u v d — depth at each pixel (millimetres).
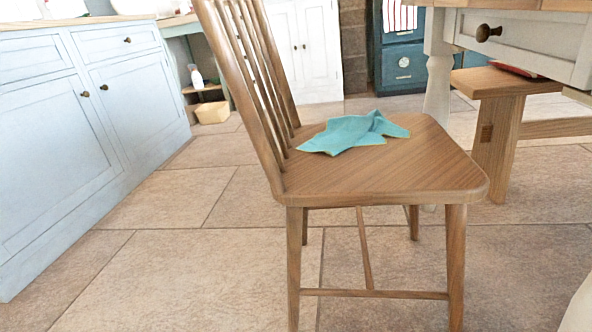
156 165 1866
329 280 900
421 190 481
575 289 754
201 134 2328
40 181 1163
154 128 1867
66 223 1250
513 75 950
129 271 1075
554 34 390
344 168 583
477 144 1194
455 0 470
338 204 518
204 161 1850
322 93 2530
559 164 1233
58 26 1257
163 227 1287
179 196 1507
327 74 2450
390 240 1005
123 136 1597
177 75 2969
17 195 1080
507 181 1031
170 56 2677
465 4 433
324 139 705
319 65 2425
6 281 1031
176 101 2115
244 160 1768
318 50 2370
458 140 1560
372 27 2247
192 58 3064
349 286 869
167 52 2635
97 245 1248
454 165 530
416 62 2173
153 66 1895
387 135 673
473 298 776
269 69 692
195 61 3172
